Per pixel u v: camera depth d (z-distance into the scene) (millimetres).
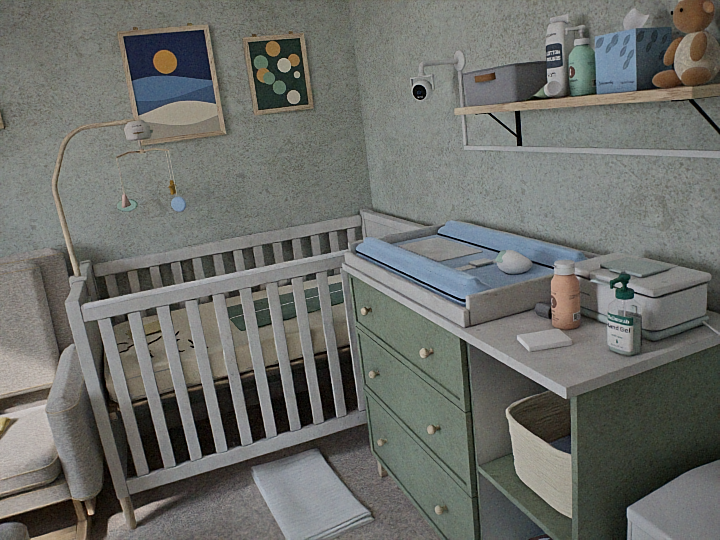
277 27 2780
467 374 1460
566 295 1279
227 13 2684
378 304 1931
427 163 2468
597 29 1464
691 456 1247
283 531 2089
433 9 2170
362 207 3123
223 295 2147
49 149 2521
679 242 1367
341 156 3025
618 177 1504
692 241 1332
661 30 1214
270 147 2881
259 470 2421
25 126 2469
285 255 3017
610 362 1123
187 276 2853
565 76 1480
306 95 2884
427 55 2282
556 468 1268
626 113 1436
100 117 2573
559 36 1458
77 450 1972
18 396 2443
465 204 2249
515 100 1577
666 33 1221
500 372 1484
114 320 2764
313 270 2254
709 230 1284
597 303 1310
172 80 2642
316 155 2975
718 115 1206
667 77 1177
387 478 2337
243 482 2423
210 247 2816
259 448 2315
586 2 1478
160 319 2079
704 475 1145
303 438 2379
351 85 2971
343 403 2421
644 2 1316
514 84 1564
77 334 1979
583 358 1155
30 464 1920
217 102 2729
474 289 1427
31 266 2386
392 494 2234
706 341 1172
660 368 1152
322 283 2283
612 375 1088
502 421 1519
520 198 1916
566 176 1689
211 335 2371
